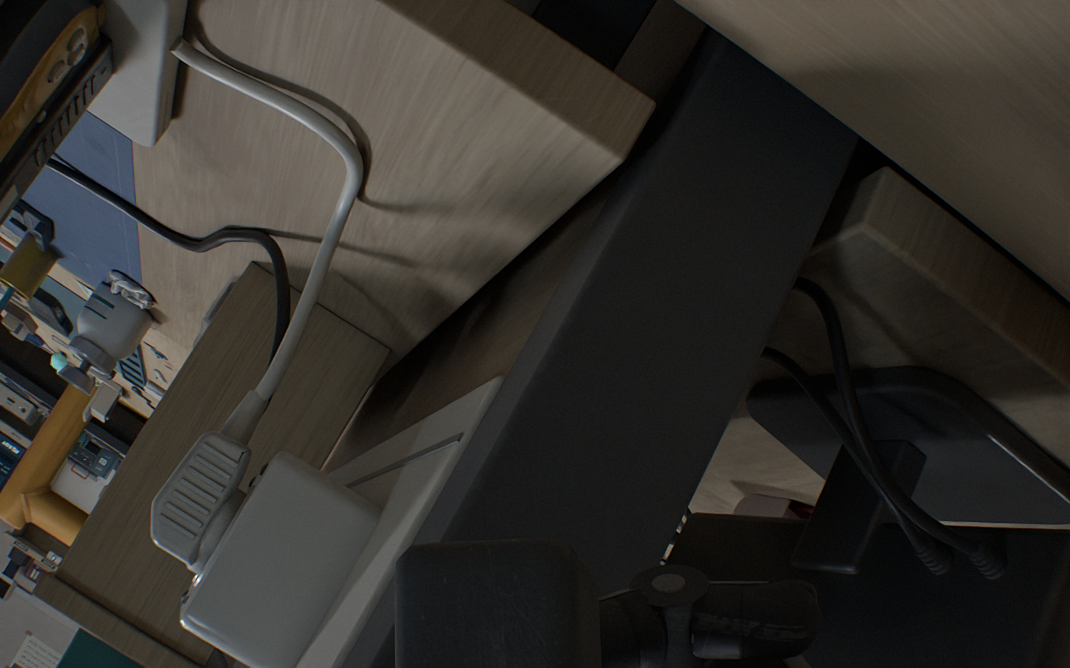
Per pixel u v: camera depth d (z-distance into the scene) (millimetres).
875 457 348
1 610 3378
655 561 292
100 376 1735
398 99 346
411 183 398
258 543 363
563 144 321
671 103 347
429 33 303
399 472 400
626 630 204
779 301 320
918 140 302
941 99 282
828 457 484
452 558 102
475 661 99
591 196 457
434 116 344
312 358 589
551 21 329
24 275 847
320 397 586
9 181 355
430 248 445
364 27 316
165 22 340
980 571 352
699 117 324
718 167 323
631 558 290
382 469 446
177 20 350
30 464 2091
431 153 369
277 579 363
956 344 368
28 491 2078
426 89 332
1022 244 317
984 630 340
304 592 365
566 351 296
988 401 390
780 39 295
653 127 351
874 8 266
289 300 499
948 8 253
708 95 327
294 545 367
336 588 368
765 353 423
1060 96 257
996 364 365
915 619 369
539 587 100
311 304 427
